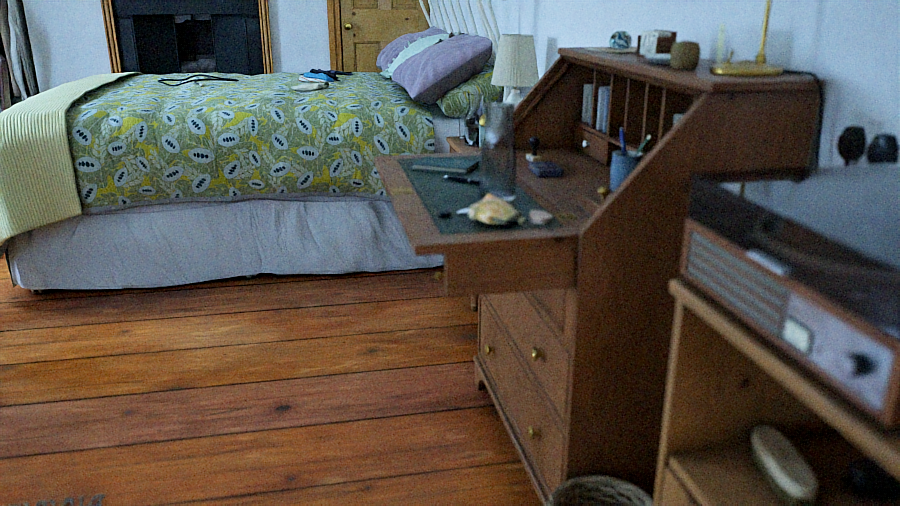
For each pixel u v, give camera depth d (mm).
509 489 1842
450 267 1334
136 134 2837
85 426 2106
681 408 1158
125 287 3039
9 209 2721
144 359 2488
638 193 1335
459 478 1884
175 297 2989
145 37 5128
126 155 2837
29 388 2306
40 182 2788
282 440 2043
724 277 979
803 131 1359
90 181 2810
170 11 5032
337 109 3052
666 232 1374
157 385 2324
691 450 1191
